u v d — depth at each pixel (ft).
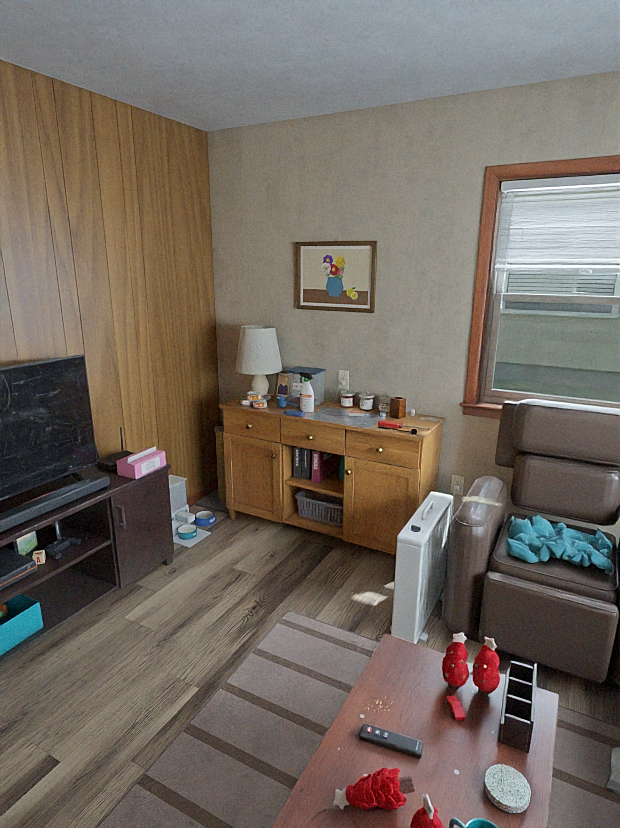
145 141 9.190
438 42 6.314
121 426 9.621
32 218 7.584
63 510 7.216
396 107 8.661
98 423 9.148
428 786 3.914
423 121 8.512
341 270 9.815
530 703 4.311
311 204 9.819
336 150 9.332
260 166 10.140
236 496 10.796
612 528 8.636
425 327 9.336
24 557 7.266
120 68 7.225
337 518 10.425
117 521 8.089
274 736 5.972
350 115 9.060
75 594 8.132
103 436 9.285
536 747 4.240
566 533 7.138
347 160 9.280
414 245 9.074
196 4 5.445
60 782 5.434
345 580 8.984
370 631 7.728
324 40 6.283
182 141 9.965
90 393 8.910
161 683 6.734
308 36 6.178
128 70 7.296
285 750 5.800
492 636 6.875
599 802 5.260
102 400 9.155
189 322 10.849
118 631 7.687
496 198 8.270
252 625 7.838
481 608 6.923
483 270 8.597
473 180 8.366
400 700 4.690
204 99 8.535
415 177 8.788
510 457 8.465
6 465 7.127
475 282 8.708
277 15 5.669
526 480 8.030
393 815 3.704
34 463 7.496
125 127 8.780
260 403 10.038
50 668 6.971
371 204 9.264
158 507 8.864
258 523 10.959
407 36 6.157
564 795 5.327
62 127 7.794
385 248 9.337
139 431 10.036
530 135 7.835
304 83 7.757
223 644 7.439
